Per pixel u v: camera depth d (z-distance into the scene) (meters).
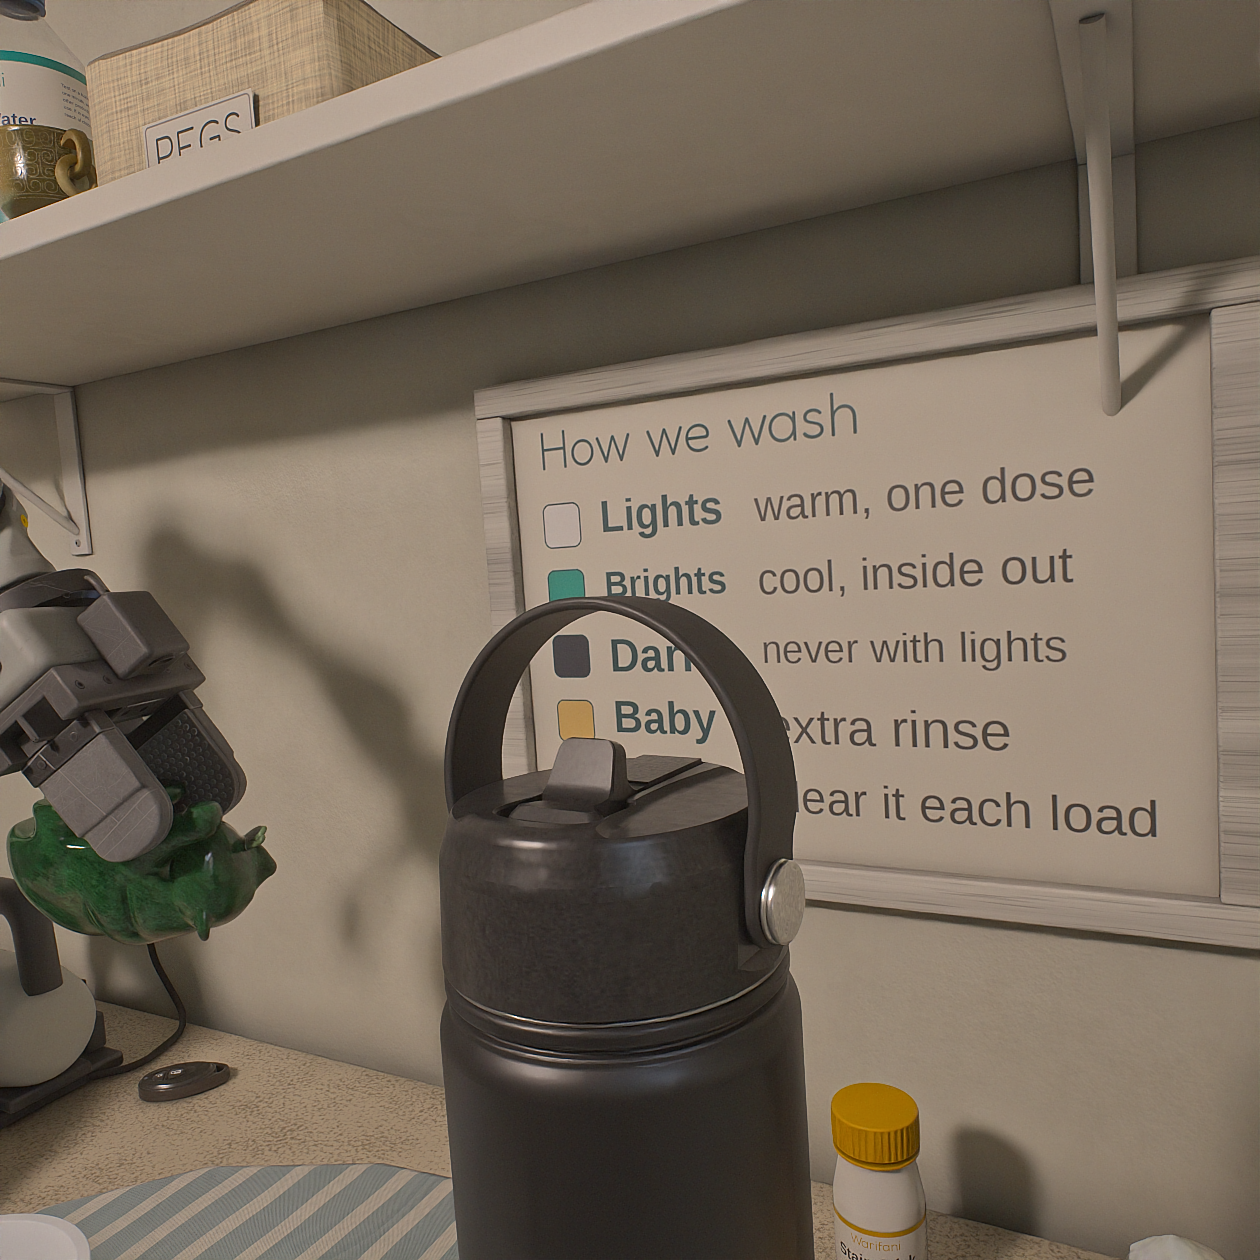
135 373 0.789
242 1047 0.770
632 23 0.326
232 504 0.752
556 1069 0.166
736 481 0.548
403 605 0.683
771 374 0.522
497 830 0.172
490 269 0.573
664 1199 0.164
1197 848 0.459
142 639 0.432
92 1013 0.715
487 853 0.171
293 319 0.656
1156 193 0.448
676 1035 0.165
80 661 0.424
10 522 0.455
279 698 0.750
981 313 0.470
